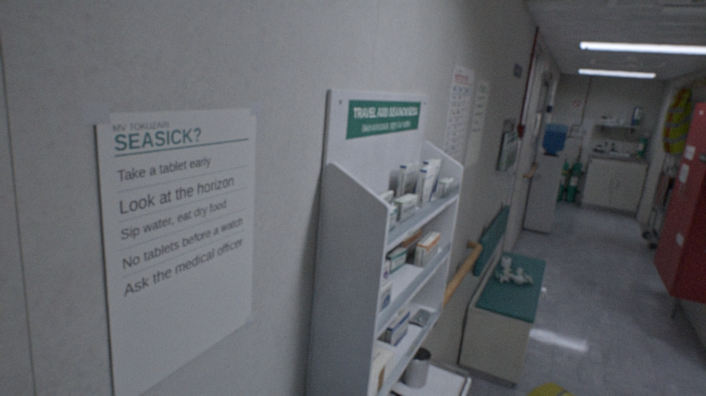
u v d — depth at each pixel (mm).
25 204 334
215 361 575
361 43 775
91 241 388
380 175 948
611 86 7127
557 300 3727
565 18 2663
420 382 1171
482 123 1924
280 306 696
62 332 380
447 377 1233
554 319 3394
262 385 692
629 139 7143
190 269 500
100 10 357
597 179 7010
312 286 781
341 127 748
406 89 1018
